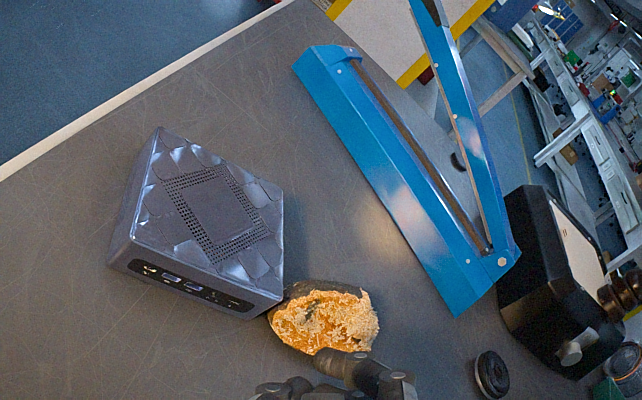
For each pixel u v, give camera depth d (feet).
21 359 0.867
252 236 1.265
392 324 1.561
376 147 2.046
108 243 1.183
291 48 2.489
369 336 1.291
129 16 6.981
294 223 1.630
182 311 1.170
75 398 0.874
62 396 0.862
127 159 1.402
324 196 1.827
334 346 1.248
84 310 1.026
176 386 1.018
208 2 8.618
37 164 1.211
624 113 25.135
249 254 1.216
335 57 2.232
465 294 1.755
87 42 6.092
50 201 1.164
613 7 33.568
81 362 0.937
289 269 1.475
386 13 7.084
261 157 1.764
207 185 1.296
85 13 6.447
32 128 4.756
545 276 1.899
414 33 7.005
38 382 0.854
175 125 1.616
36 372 0.866
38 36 5.645
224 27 8.345
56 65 5.518
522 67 8.160
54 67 5.479
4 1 5.674
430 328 1.659
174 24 7.517
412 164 1.989
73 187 1.232
